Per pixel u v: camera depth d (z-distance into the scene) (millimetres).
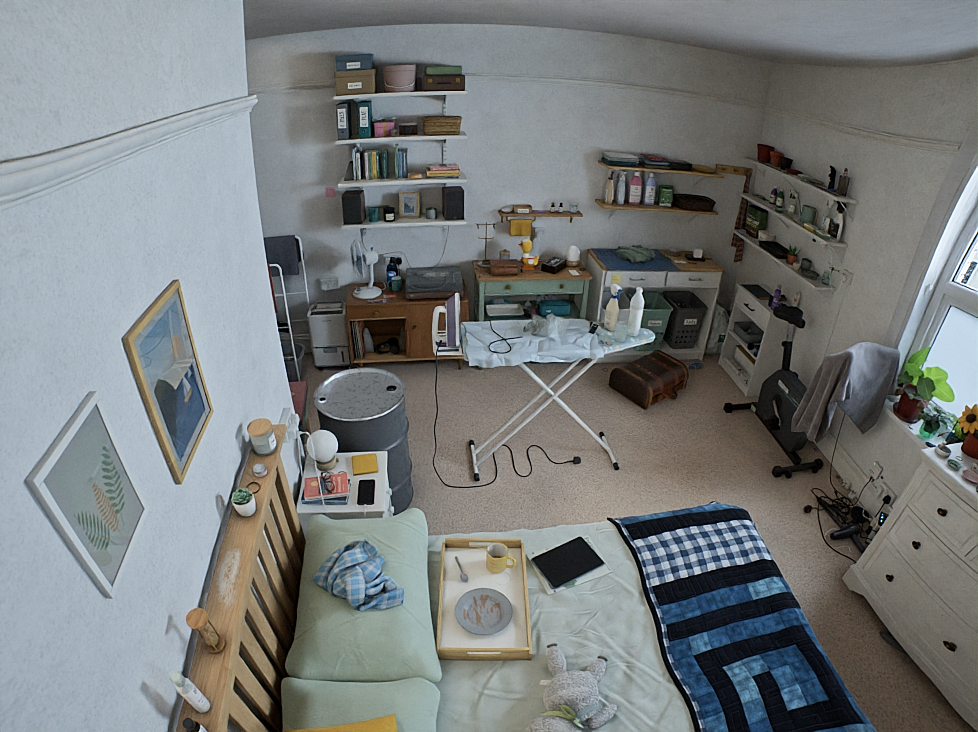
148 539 963
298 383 3233
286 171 3652
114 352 895
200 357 1349
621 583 1913
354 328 3965
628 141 3783
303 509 2211
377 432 2581
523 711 1473
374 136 3460
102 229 835
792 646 1570
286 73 3261
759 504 2971
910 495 1985
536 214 3931
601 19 2473
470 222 4032
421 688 1456
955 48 1795
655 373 3889
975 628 1677
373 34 3194
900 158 2416
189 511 1197
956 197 2110
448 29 3232
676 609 1782
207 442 1365
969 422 1822
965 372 2260
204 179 1345
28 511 600
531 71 3448
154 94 983
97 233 818
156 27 946
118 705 728
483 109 3575
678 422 3695
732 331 4169
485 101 3544
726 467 3275
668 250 4168
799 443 3154
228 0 1345
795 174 3304
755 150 3866
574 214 3959
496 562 1890
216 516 1373
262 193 3715
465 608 1787
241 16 1479
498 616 1764
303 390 3170
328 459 2385
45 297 669
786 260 3498
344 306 4079
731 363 4208
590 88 3543
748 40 2343
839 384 2453
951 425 2258
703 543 2051
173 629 993
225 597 1178
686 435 3568
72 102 701
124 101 861
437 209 3950
